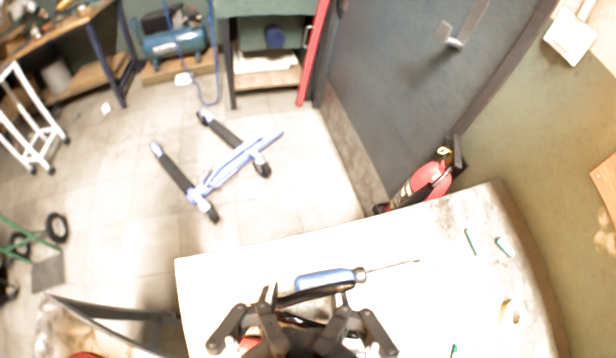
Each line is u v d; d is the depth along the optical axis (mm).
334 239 313
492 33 388
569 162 278
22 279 631
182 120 1462
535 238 370
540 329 265
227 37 1094
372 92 982
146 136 1346
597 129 207
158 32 1336
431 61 615
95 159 1180
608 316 168
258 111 1603
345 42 1095
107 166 1175
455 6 454
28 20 621
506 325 255
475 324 269
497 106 421
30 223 820
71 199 1001
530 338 256
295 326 247
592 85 194
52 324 201
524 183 390
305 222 1228
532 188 371
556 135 296
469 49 471
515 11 305
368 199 1220
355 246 312
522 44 304
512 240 360
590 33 156
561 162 295
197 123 1466
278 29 1252
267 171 1244
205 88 1670
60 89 1182
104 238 955
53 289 706
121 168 1190
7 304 488
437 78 614
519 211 404
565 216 296
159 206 1124
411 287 292
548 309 287
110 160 1201
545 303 294
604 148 200
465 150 546
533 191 370
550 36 236
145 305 851
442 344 251
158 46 1410
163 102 1533
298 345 137
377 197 1125
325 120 1609
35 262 726
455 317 274
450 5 467
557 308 289
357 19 929
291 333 149
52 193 975
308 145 1505
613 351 127
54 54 1028
